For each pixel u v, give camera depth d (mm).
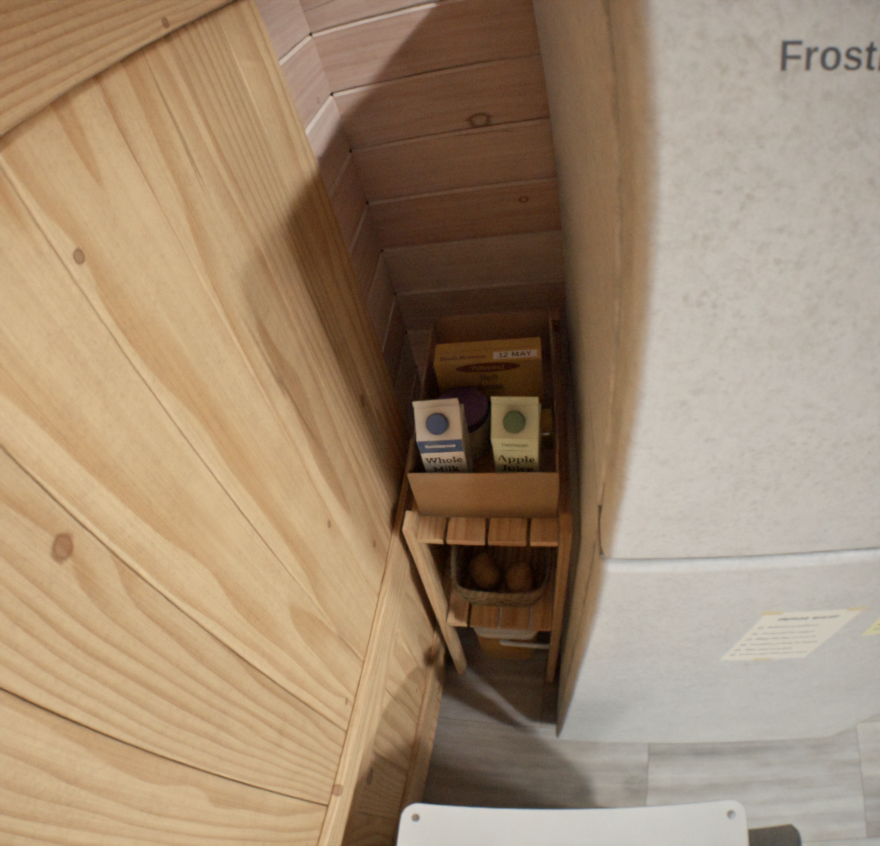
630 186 252
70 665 318
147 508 402
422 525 924
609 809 521
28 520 303
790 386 283
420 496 891
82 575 337
